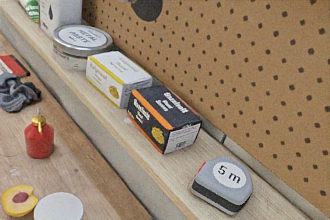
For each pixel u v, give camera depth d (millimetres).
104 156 895
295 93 383
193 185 404
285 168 421
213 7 444
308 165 394
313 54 355
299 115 386
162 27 536
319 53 349
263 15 389
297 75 375
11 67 1114
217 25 447
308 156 391
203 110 511
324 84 354
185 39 502
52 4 641
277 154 425
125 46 635
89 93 555
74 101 958
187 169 454
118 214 736
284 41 377
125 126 502
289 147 408
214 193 391
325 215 395
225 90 466
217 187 388
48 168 800
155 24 548
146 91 505
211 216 394
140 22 578
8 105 939
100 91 560
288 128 402
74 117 990
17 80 1018
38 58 1103
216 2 438
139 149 465
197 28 477
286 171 421
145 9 558
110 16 649
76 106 956
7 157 799
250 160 493
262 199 438
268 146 433
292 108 391
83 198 750
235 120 466
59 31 621
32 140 776
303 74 369
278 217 418
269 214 419
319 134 373
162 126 446
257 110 431
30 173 775
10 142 843
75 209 647
